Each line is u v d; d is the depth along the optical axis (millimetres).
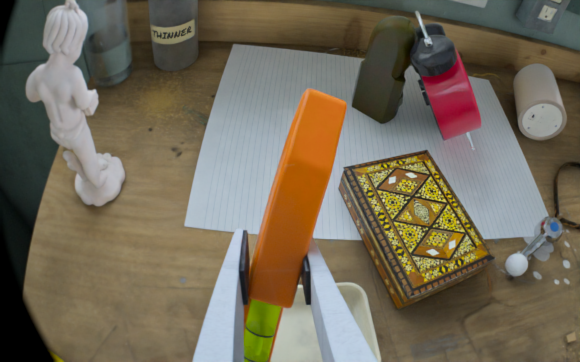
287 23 496
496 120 540
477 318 318
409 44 389
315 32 520
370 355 85
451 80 391
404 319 301
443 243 320
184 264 270
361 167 355
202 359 70
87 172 240
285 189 131
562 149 546
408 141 455
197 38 431
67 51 174
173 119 369
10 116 416
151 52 429
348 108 464
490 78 622
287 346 251
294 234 132
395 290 300
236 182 344
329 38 534
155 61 410
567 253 403
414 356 277
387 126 462
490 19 596
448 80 392
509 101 590
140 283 240
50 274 197
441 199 354
